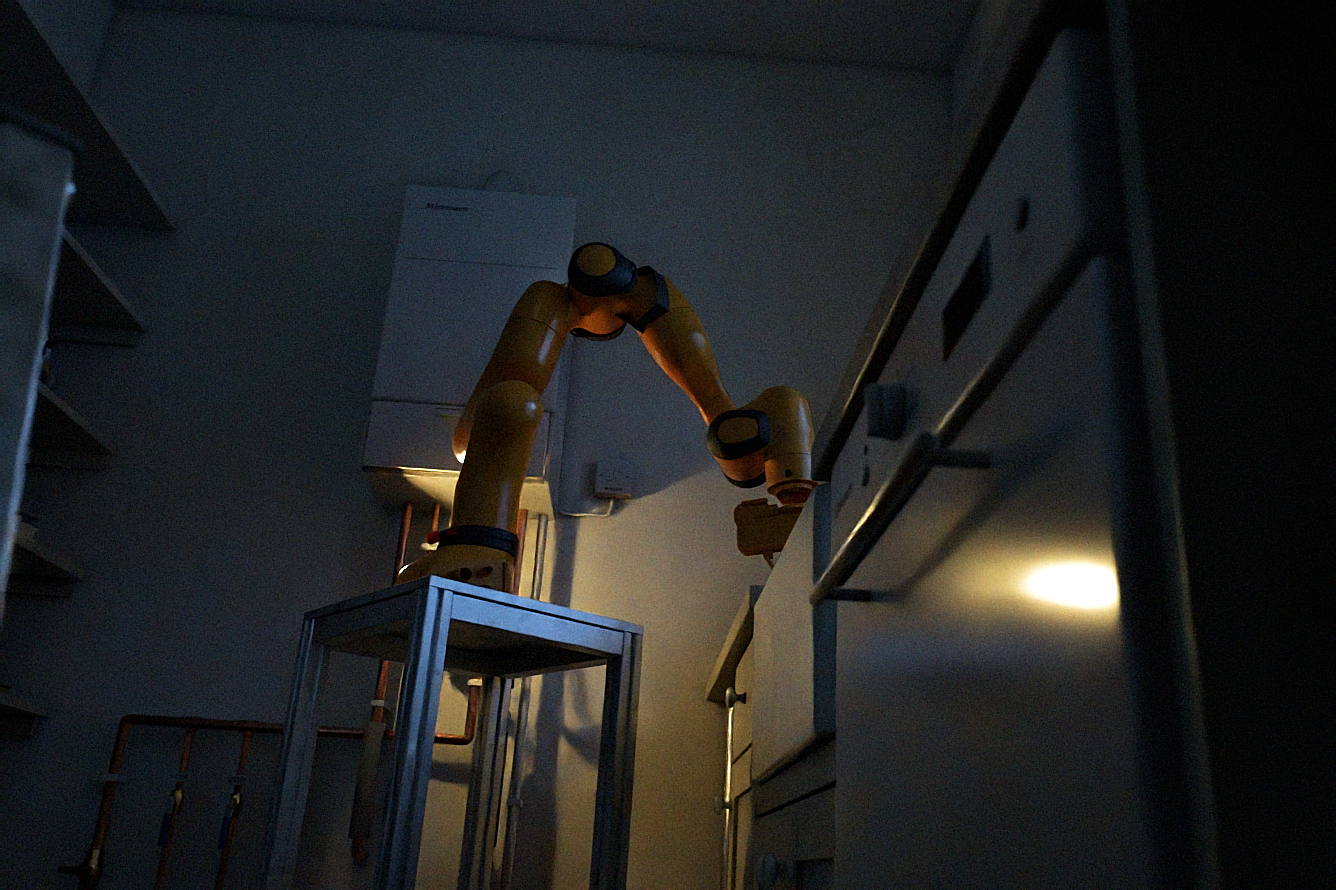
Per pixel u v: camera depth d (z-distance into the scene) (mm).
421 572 1729
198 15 3106
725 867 2327
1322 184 446
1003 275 559
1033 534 508
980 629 577
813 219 2967
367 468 2384
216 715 2444
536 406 1846
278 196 2913
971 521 606
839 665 967
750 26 3038
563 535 2626
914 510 736
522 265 2536
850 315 2870
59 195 465
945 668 637
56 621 2499
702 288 2877
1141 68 463
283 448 2669
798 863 1204
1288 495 398
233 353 2750
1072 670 452
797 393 1901
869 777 816
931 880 635
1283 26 474
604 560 2609
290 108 3012
